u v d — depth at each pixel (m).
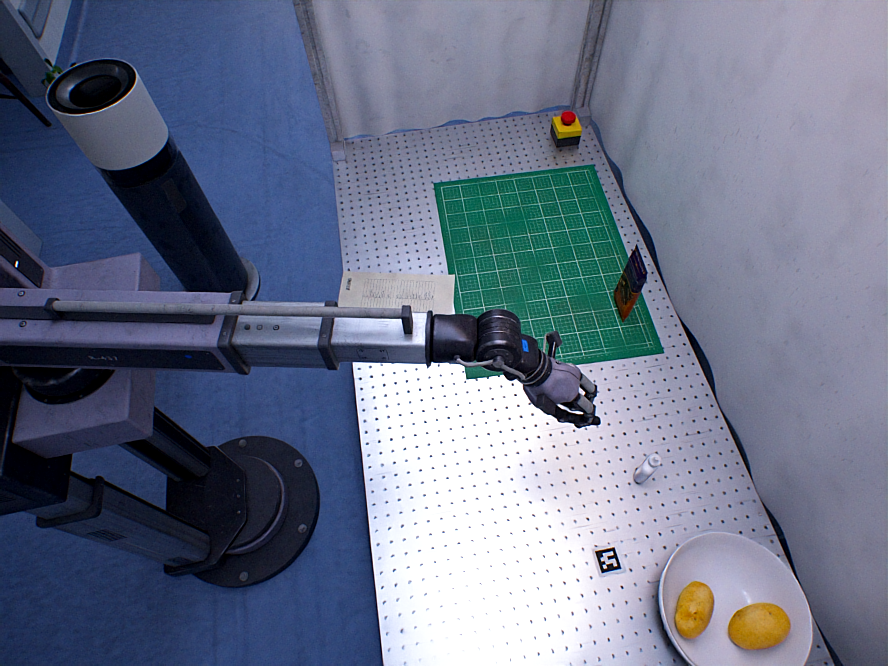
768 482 1.057
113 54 3.180
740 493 1.101
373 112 1.580
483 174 1.558
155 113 1.600
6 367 0.943
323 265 2.374
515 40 1.487
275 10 3.357
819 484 0.929
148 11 3.393
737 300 1.097
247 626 1.689
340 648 1.653
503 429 1.181
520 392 1.223
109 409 0.910
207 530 1.682
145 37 3.255
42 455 0.946
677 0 1.127
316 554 1.789
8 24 2.680
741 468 1.125
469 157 1.594
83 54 3.189
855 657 0.914
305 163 2.687
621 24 1.388
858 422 0.816
